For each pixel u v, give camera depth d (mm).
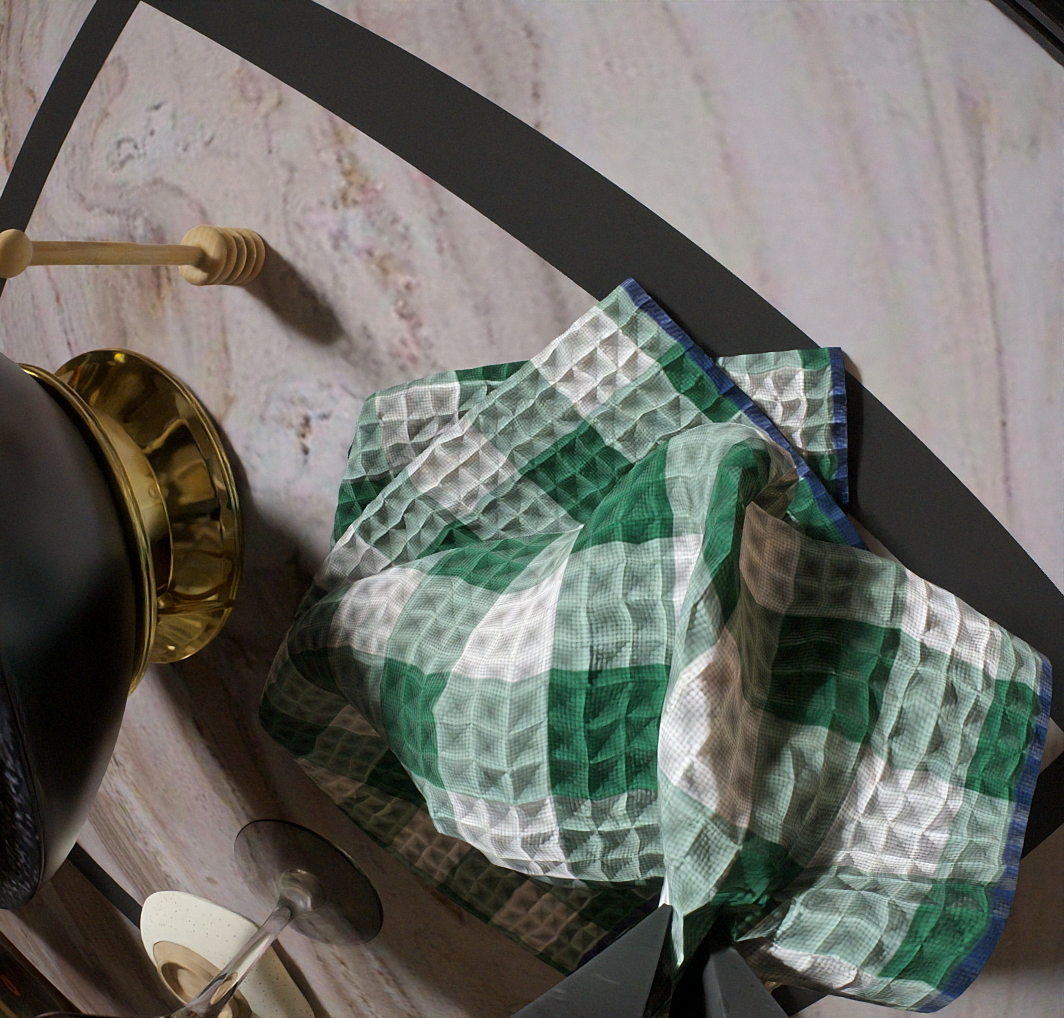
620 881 152
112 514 203
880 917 95
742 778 113
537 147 211
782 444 201
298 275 242
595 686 147
